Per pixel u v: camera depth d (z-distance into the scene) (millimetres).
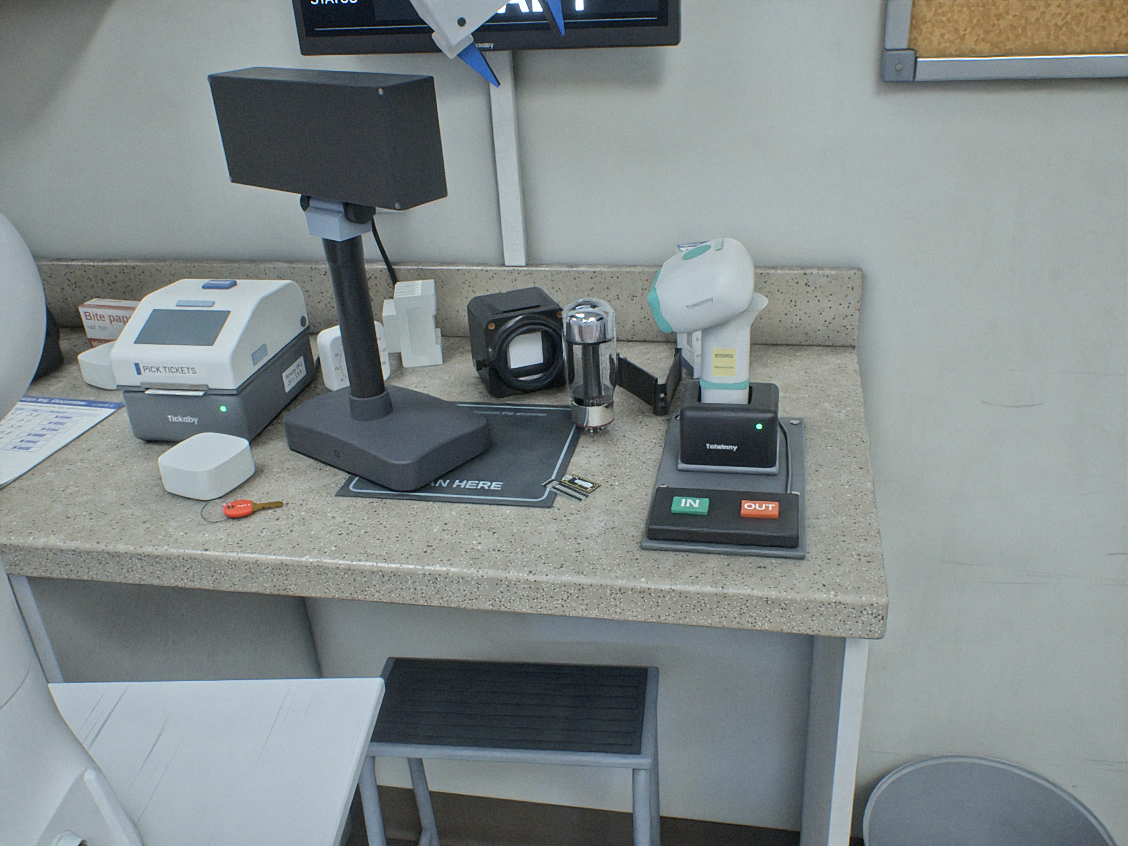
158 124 1213
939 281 1133
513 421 1033
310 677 1548
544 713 1300
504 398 1088
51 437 1051
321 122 809
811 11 1030
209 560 849
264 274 1258
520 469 944
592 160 1140
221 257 1280
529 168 1157
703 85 1082
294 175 858
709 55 1067
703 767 1532
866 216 1114
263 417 1031
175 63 1175
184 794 594
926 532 1280
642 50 1077
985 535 1267
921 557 1298
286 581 844
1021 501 1237
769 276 1144
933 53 1015
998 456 1216
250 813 579
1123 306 1109
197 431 1007
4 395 365
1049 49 995
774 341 1179
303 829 567
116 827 519
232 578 853
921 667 1376
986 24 995
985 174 1072
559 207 1172
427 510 891
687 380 1106
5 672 460
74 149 1248
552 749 1248
